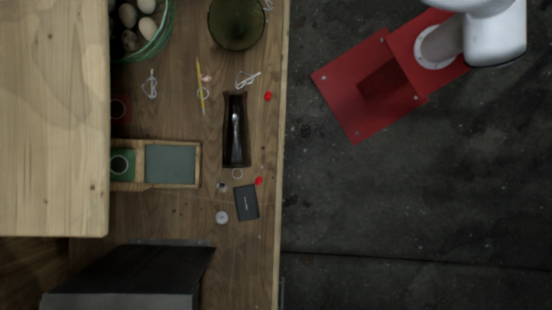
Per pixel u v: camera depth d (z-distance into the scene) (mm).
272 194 970
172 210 978
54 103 515
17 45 511
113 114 965
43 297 682
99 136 516
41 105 515
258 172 967
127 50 921
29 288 853
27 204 524
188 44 950
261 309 989
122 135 968
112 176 870
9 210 525
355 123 1794
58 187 522
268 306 988
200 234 980
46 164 520
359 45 1772
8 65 513
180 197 975
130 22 913
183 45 951
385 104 1786
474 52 692
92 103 514
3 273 775
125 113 960
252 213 944
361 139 1798
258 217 948
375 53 1772
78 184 521
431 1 571
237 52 949
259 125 959
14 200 524
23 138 518
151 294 678
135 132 967
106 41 517
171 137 966
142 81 958
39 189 522
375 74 1452
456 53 941
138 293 680
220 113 959
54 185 521
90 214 523
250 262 982
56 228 525
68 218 524
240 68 951
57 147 518
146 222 981
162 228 981
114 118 961
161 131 965
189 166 951
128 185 866
